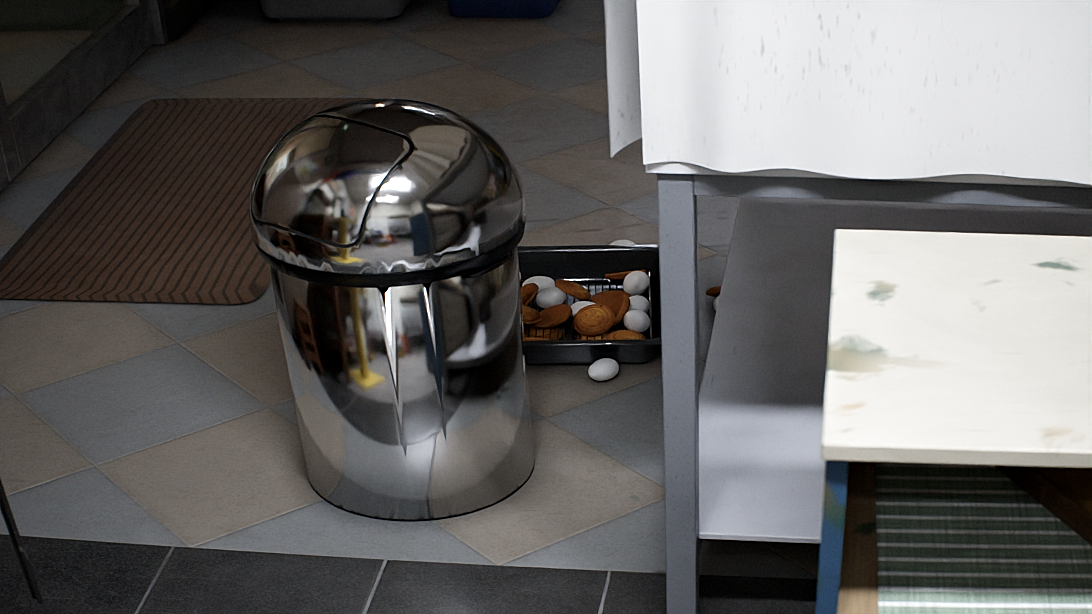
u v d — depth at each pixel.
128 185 3.898
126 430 3.008
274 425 3.010
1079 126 1.843
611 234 3.612
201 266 3.532
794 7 1.816
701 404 2.635
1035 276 1.751
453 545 2.691
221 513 2.781
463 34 4.708
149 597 2.590
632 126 1.997
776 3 1.814
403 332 2.535
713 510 2.394
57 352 3.256
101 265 3.552
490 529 2.725
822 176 1.950
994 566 1.714
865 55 1.819
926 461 1.497
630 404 3.035
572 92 4.307
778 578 2.590
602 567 2.630
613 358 3.132
